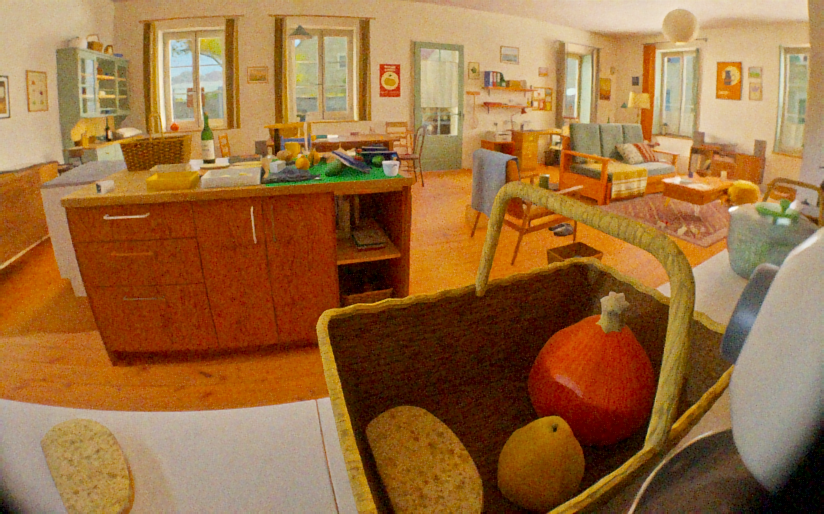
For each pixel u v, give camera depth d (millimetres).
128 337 1286
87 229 1165
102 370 1232
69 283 1928
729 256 657
